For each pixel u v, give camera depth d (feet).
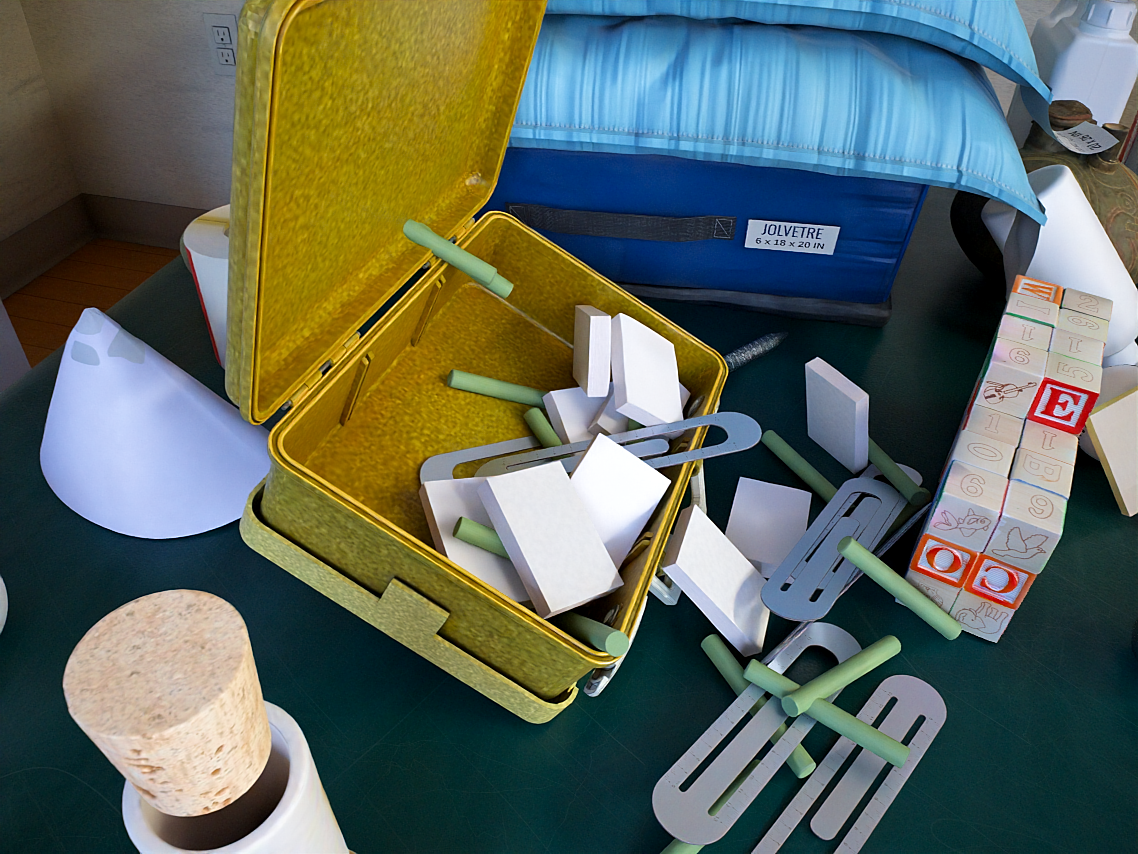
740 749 1.323
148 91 5.437
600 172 2.112
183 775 0.399
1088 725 1.424
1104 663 1.523
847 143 1.848
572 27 1.929
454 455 1.593
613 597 1.444
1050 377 1.527
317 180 1.152
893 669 1.515
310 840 0.489
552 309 1.904
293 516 1.296
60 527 1.734
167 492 1.693
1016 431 1.562
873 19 1.767
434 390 1.682
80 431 1.695
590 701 1.456
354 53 1.078
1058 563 1.713
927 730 1.415
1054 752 1.386
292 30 0.921
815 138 1.856
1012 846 1.264
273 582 1.640
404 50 1.210
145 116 5.564
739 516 1.751
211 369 2.168
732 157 1.928
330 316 1.378
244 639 0.411
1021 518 1.385
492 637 1.307
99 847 1.237
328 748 1.373
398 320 1.505
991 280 2.625
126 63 5.350
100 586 1.619
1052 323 1.666
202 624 0.417
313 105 1.044
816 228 2.149
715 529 1.558
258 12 0.805
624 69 1.875
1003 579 1.472
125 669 0.395
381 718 1.419
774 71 1.834
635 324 1.774
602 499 1.498
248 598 1.610
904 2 1.729
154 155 5.742
